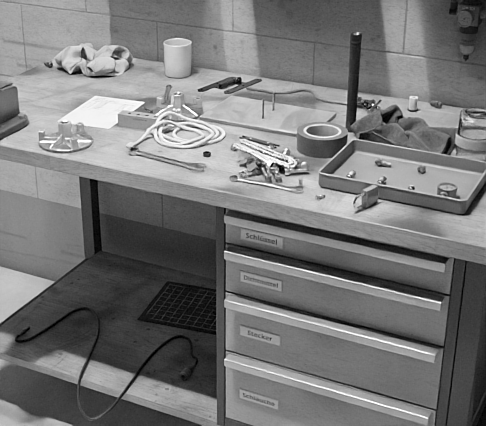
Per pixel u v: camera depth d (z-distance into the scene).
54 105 2.615
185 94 2.684
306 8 2.672
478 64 2.508
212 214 3.091
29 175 3.396
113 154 2.304
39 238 3.490
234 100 2.607
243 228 2.186
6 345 2.792
